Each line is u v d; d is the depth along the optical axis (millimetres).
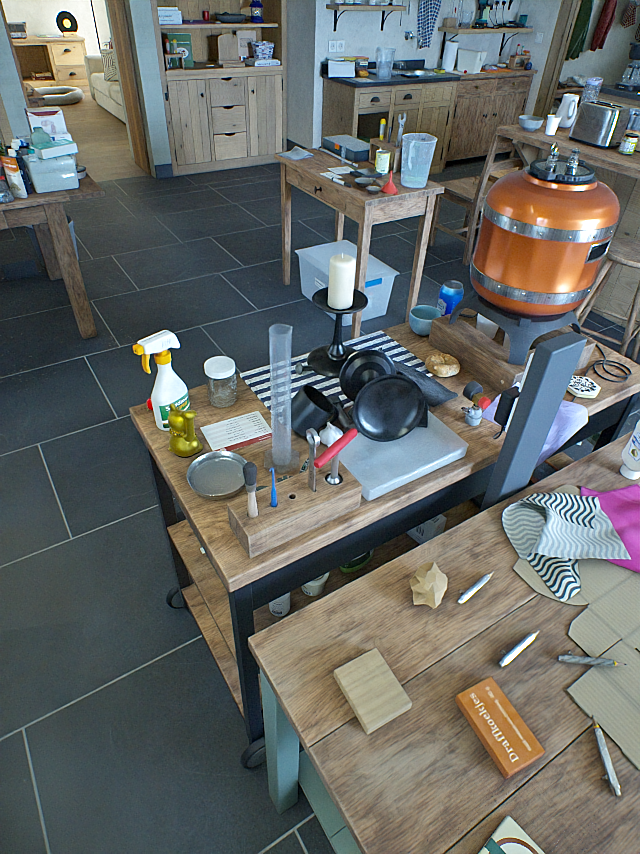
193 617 1733
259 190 5074
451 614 958
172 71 4769
